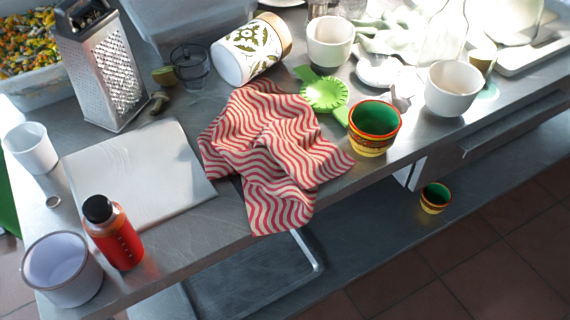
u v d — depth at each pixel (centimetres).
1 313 142.9
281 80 92.2
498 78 91.3
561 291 144.1
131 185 75.4
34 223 71.6
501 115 88.7
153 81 92.7
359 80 91.7
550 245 154.5
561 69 92.7
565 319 138.5
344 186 75.1
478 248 154.3
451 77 85.6
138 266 66.5
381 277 148.2
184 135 82.3
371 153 77.3
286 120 82.2
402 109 82.0
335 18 92.6
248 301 123.4
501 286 145.5
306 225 138.5
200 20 97.8
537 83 90.2
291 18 106.1
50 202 74.1
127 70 80.3
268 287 125.8
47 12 99.8
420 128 83.0
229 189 75.1
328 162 78.1
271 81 91.8
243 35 85.7
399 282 147.0
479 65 90.1
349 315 140.5
